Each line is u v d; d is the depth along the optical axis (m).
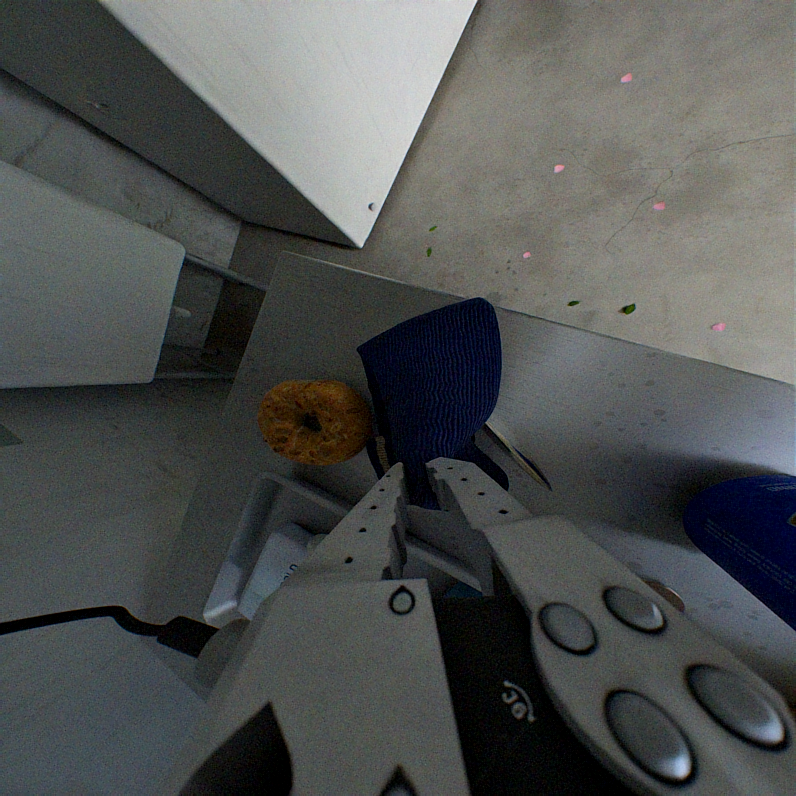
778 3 0.654
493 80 0.871
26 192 0.485
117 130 0.743
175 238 1.125
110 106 0.630
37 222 0.513
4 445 0.597
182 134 0.647
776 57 0.667
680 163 0.752
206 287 1.335
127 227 0.617
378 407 0.183
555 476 0.154
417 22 0.721
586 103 0.801
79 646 0.342
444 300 0.161
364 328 0.181
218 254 1.291
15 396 0.775
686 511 0.127
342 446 0.169
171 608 0.318
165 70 0.455
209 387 1.320
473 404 0.126
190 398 1.133
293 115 0.620
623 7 0.746
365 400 0.189
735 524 0.104
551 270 0.892
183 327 1.359
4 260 0.508
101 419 0.801
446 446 0.111
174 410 0.993
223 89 0.506
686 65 0.721
